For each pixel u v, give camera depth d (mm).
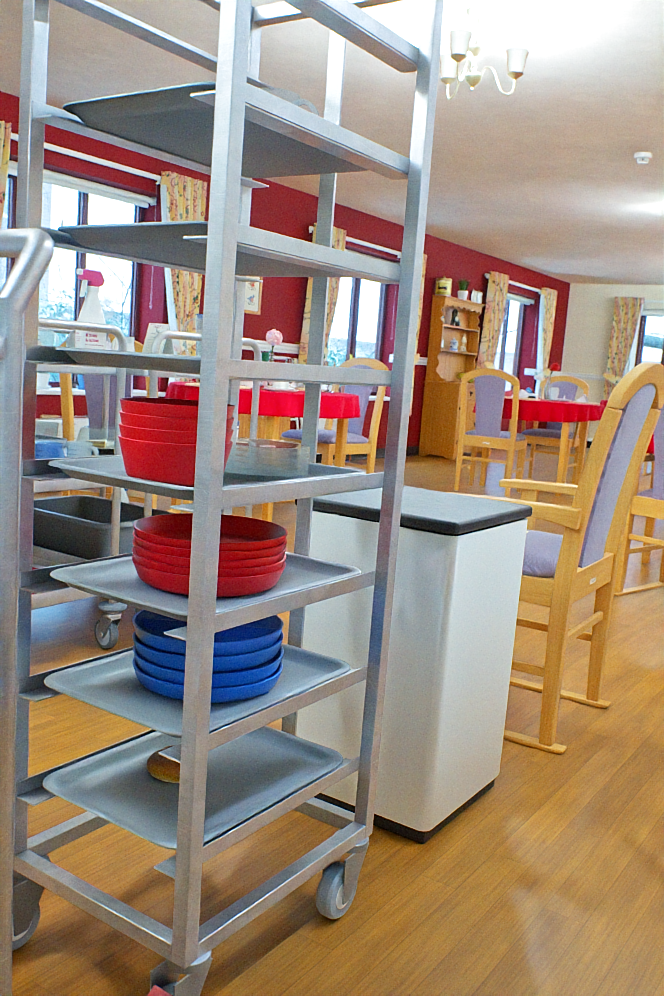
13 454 773
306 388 1533
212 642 1111
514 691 2686
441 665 1706
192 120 1150
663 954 1474
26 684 1321
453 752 1799
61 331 3359
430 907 1563
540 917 1556
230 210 1023
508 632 1949
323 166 1365
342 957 1411
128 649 1485
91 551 3044
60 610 3159
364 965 1396
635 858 1775
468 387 9877
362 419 5955
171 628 1409
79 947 1385
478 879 1662
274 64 4432
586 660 3040
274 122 1120
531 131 5284
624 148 5489
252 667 1356
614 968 1430
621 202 7114
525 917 1553
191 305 6657
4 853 827
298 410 4624
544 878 1681
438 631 1698
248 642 1306
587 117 4911
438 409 9867
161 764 1409
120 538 3055
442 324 9764
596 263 10814
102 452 3367
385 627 1472
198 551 1083
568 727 2434
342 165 1348
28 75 1181
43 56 1188
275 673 1425
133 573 1400
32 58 1176
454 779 1824
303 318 7898
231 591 1281
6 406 762
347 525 1792
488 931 1506
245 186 1555
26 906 1357
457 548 1675
